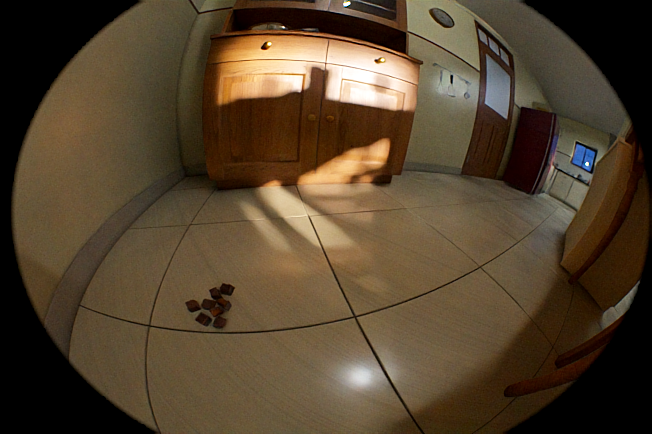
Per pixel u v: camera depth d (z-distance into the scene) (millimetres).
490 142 1496
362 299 311
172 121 654
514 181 1742
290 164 728
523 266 367
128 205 403
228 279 321
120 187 359
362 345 216
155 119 492
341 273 375
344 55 467
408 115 712
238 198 684
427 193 922
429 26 538
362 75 545
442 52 742
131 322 141
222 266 351
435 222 618
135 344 102
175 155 778
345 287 339
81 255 144
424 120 1161
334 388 138
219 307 233
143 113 386
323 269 383
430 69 862
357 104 632
